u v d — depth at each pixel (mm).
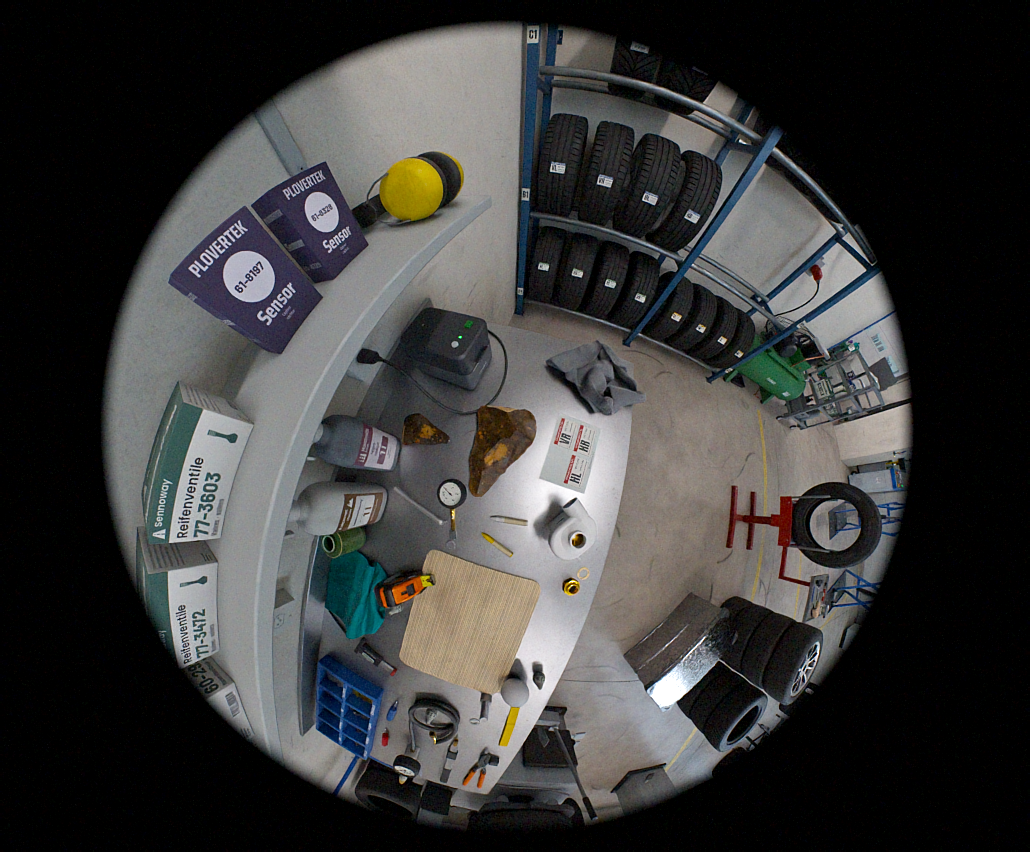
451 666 282
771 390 1218
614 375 491
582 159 637
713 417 1402
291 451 99
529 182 664
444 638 306
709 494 1201
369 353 311
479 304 901
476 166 379
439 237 171
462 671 278
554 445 439
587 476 418
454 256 539
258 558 72
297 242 100
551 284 1252
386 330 407
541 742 415
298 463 106
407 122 140
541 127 503
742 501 1156
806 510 550
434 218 187
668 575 1039
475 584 349
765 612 553
